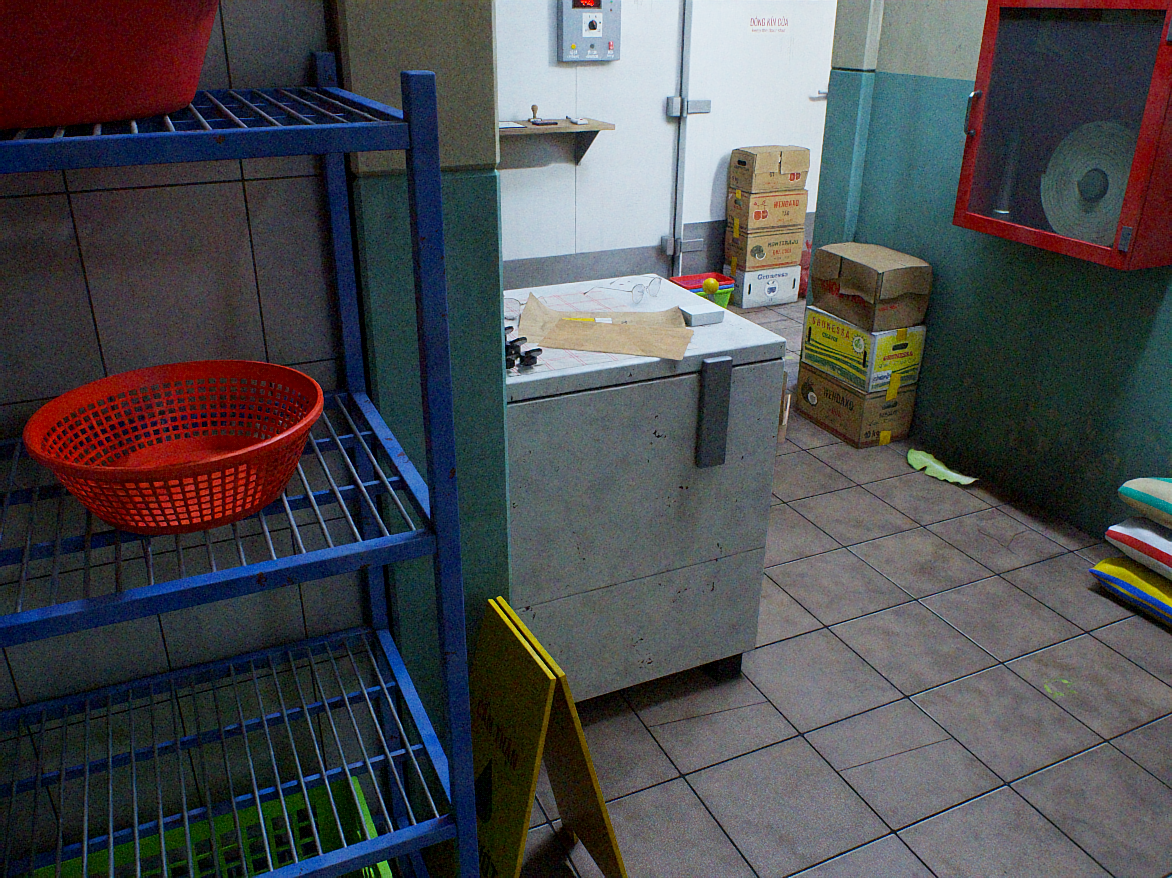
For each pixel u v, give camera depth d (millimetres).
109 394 1080
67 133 818
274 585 906
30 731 1341
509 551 1522
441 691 1570
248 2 1106
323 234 1246
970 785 1933
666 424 1852
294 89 1134
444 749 1621
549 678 1313
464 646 1026
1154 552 2407
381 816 1648
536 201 4631
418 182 812
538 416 1724
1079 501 2871
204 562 1353
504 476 1459
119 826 1462
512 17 4243
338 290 1249
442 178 1241
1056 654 2329
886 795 1909
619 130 4667
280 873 1060
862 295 3235
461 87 1206
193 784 1488
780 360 1912
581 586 1921
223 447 1134
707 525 2000
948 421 3316
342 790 1512
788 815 1861
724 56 4658
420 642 1514
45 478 1217
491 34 1196
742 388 1897
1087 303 2730
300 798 1482
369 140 784
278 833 1488
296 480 1364
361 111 958
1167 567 2377
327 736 1560
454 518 958
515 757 1396
